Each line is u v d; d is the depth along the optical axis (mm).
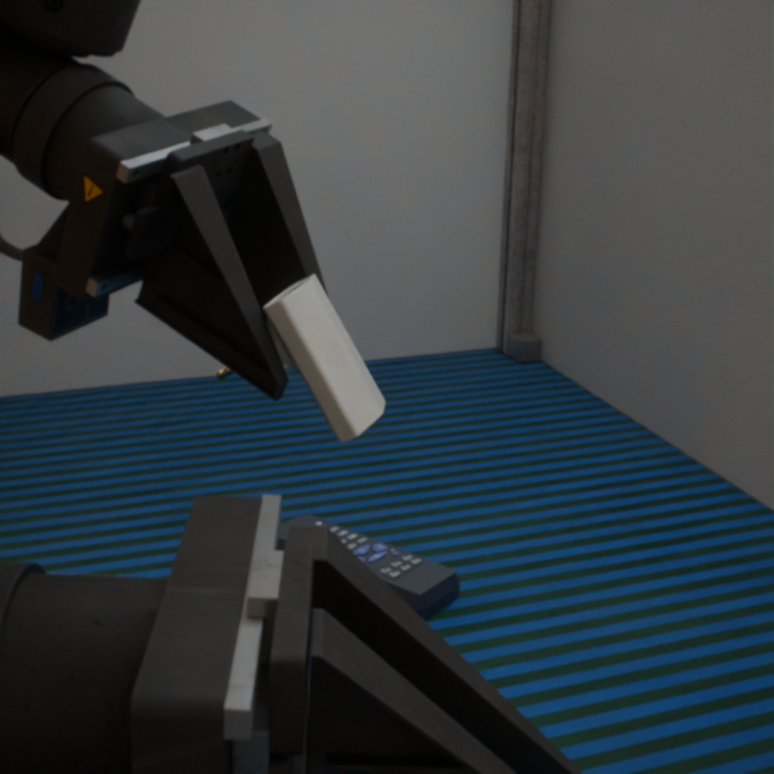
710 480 993
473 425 1108
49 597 261
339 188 1213
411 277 1275
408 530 895
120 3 490
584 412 1146
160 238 481
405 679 260
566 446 1061
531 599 797
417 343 1304
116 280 485
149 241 475
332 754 262
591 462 1027
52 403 1146
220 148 474
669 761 631
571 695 690
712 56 951
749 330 943
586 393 1198
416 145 1227
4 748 245
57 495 944
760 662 725
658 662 724
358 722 260
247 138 490
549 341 1276
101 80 497
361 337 1277
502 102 1244
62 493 947
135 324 1184
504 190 1276
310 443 1059
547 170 1240
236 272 469
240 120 512
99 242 466
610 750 640
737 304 955
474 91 1229
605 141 1123
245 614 251
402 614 289
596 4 1112
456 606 787
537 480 988
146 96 1114
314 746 262
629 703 682
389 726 260
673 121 1013
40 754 246
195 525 290
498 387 1212
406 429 1095
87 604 259
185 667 229
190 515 296
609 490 971
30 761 246
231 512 299
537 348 1290
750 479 962
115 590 265
